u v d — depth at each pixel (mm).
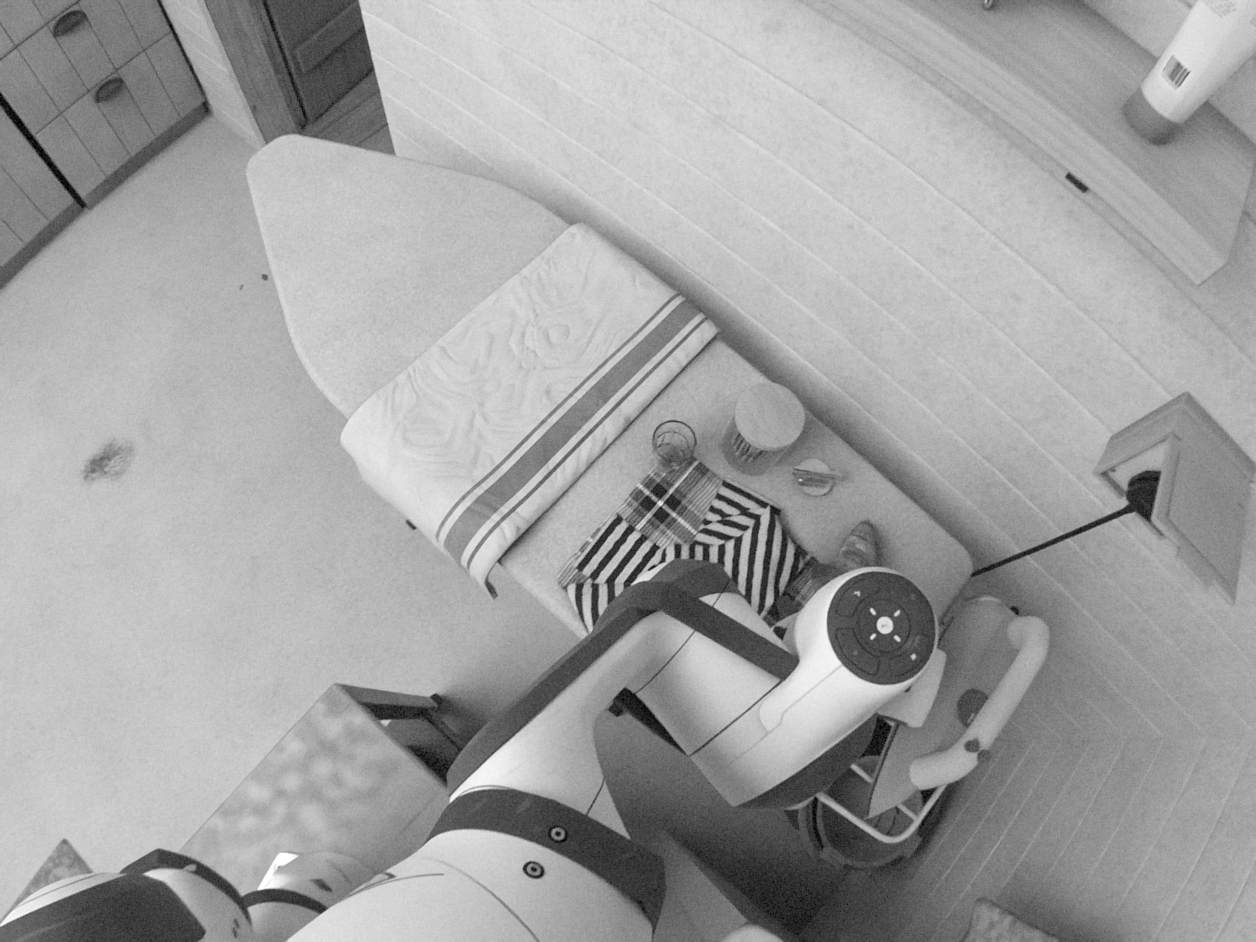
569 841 272
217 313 1829
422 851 272
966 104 500
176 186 1963
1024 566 896
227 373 1776
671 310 879
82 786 1421
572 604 774
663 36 670
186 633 1563
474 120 1050
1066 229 515
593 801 301
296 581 1623
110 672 1516
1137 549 702
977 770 1352
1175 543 443
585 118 867
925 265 666
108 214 1923
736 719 441
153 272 1862
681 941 857
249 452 1713
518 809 281
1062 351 609
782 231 785
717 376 868
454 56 945
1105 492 687
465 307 878
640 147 841
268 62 1742
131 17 1532
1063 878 873
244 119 1865
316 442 1732
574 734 334
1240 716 726
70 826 1386
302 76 1876
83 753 1447
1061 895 847
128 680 1515
